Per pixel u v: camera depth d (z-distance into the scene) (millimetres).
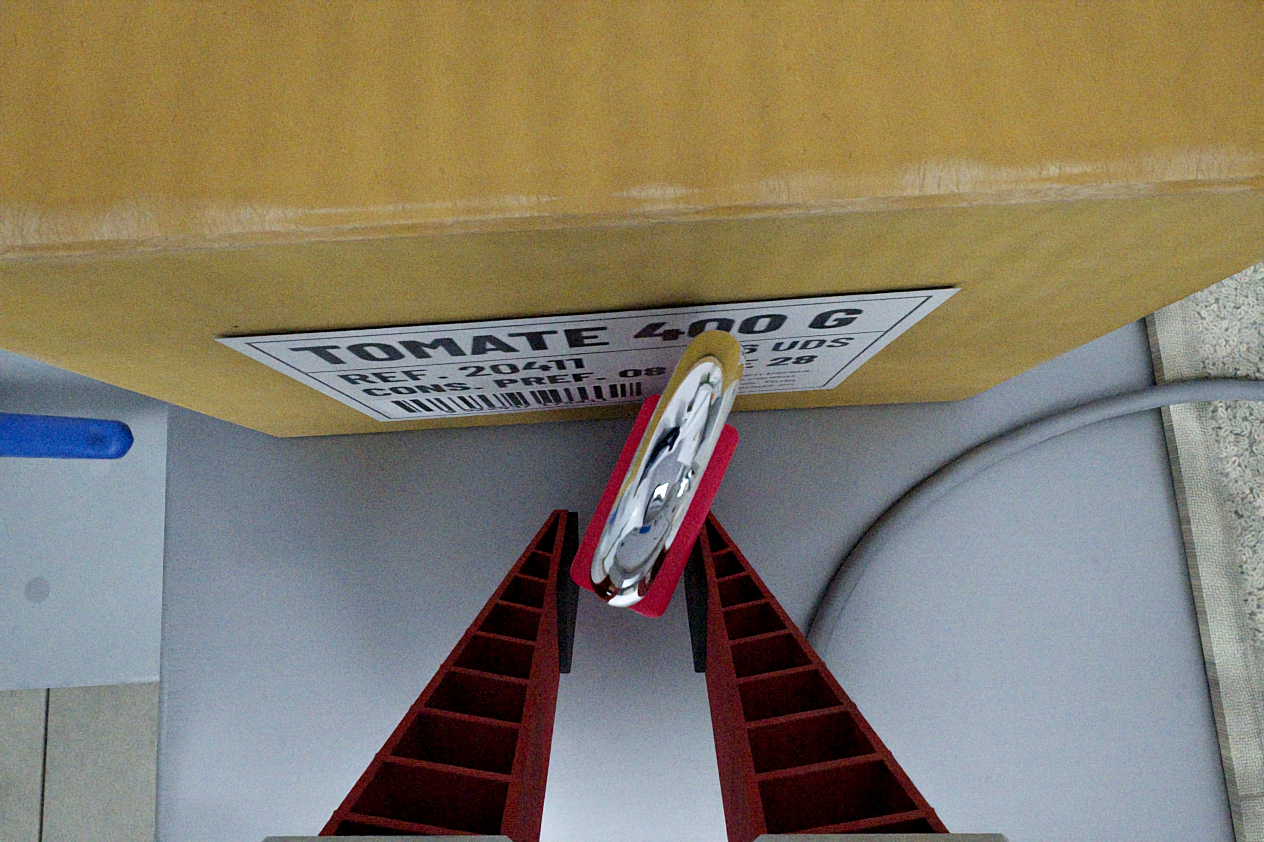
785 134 81
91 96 83
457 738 115
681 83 82
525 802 105
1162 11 83
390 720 193
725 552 161
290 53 83
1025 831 187
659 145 81
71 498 504
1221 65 82
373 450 203
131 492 504
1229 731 187
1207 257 105
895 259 102
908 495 196
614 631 195
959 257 103
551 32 83
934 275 110
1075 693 192
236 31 84
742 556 159
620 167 81
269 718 194
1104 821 188
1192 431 197
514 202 80
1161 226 94
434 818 107
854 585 192
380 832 97
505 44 83
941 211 86
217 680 195
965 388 189
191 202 81
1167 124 81
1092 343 204
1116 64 82
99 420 438
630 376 159
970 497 199
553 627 144
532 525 199
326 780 191
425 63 83
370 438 203
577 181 80
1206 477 195
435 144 81
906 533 198
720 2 84
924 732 191
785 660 135
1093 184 80
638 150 81
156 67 83
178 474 203
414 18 84
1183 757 189
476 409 181
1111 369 203
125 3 84
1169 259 106
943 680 193
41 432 435
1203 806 188
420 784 106
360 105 82
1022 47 82
